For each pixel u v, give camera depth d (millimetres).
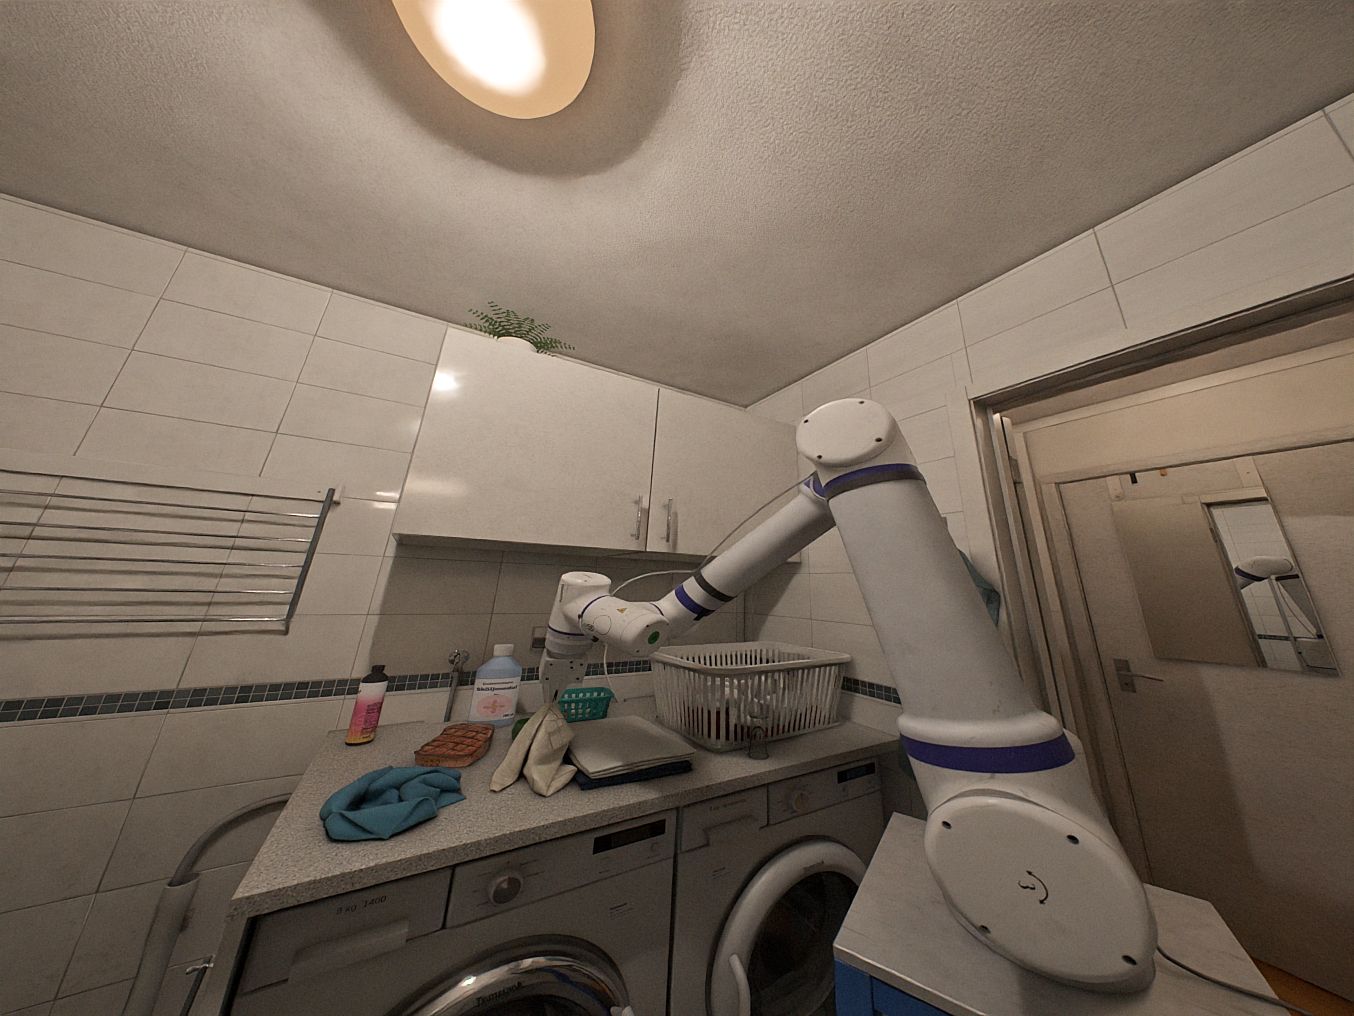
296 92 760
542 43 619
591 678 1373
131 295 1050
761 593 1675
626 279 1201
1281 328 807
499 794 751
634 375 1749
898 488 549
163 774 892
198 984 611
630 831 778
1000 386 1083
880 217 978
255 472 1084
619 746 891
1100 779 1647
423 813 650
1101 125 775
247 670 991
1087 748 1683
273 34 679
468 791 758
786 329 1410
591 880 729
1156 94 725
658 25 655
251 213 1018
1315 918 1230
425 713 1137
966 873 388
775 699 1071
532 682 1284
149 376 1030
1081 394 1799
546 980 632
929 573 499
